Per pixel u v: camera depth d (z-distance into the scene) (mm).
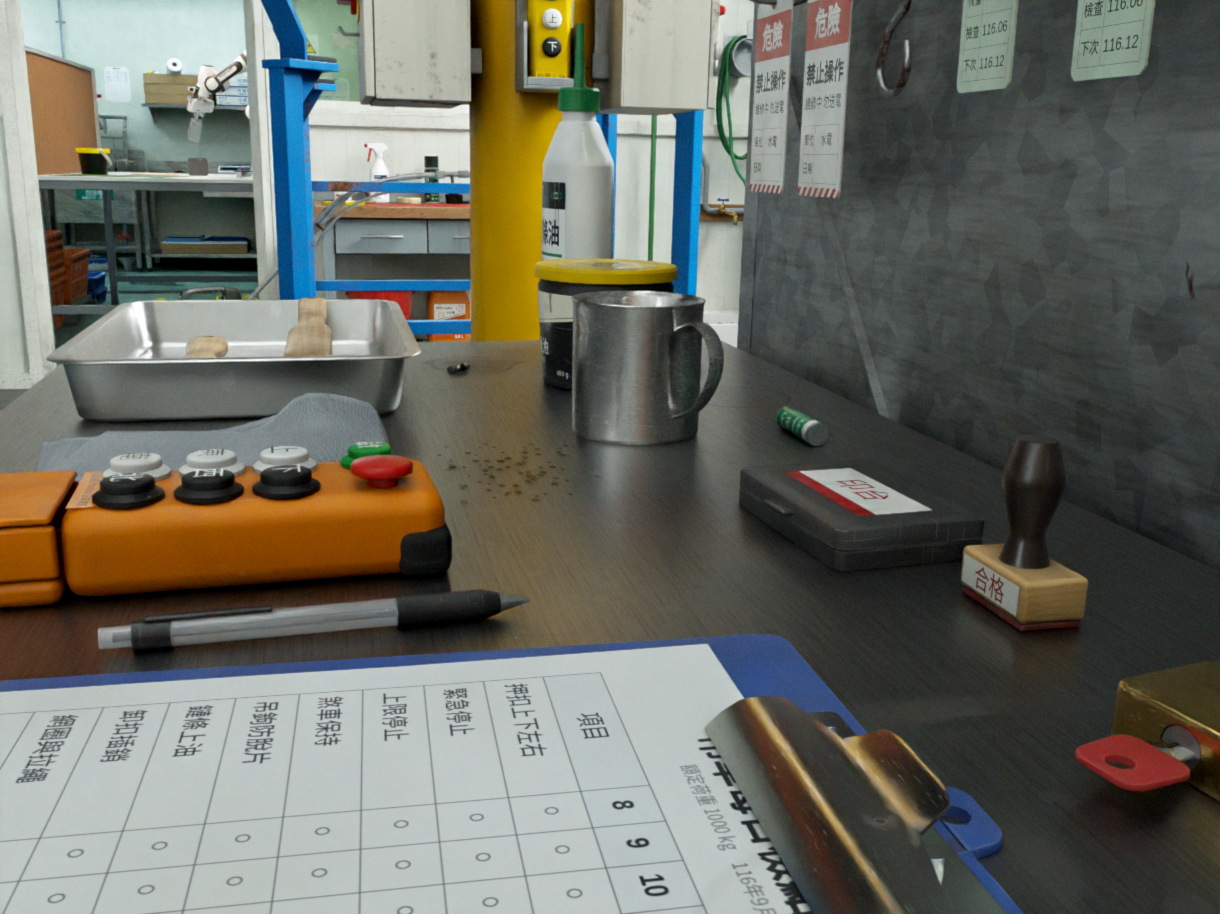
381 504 430
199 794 281
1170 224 520
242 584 424
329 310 960
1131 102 542
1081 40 510
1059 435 606
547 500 545
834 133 762
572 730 317
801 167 818
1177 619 415
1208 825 284
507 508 531
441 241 4698
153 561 409
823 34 772
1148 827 282
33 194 4788
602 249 930
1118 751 300
